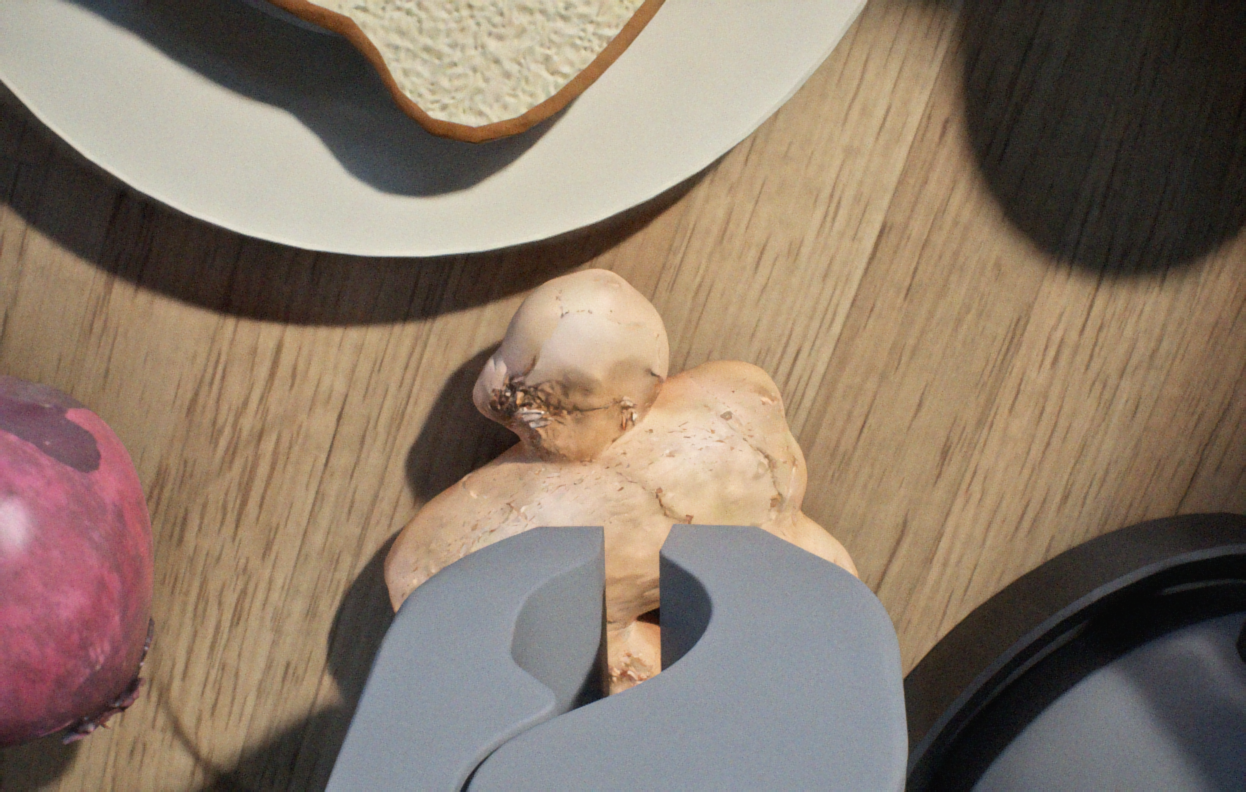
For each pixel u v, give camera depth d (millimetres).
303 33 270
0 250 278
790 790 151
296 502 306
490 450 310
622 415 276
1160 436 339
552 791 152
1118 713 302
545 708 169
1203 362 334
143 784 321
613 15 254
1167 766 284
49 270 281
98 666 249
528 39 253
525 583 206
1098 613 335
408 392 303
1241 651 302
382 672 178
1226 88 313
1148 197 318
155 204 281
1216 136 316
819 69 296
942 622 343
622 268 302
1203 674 300
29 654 234
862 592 198
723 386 289
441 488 311
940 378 323
